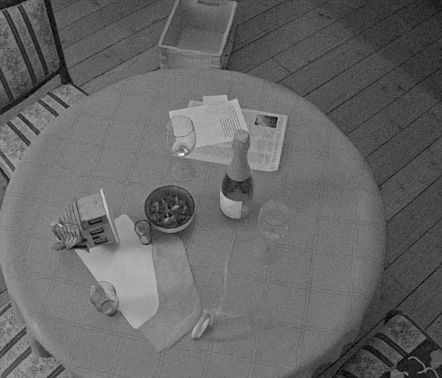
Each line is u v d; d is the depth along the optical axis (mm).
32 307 1388
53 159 1627
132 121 1705
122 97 1754
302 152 1657
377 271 1465
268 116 1723
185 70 1808
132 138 1672
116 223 1521
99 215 1348
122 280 1436
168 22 2714
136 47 2928
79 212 1352
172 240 1496
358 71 2871
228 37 2821
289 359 1336
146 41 2952
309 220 1540
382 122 2698
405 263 2311
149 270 1452
